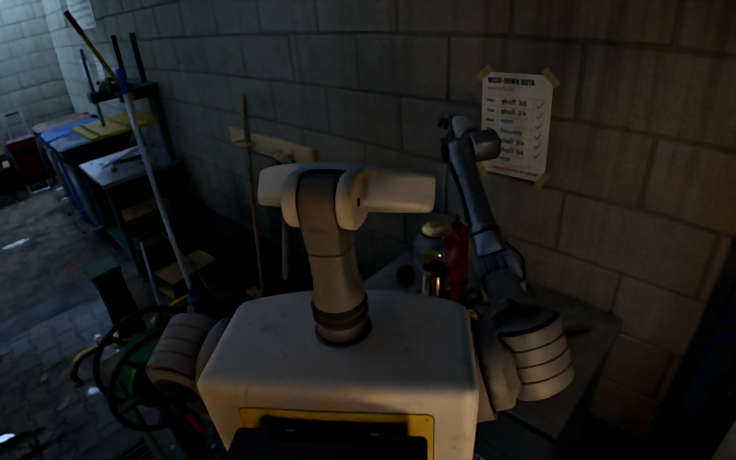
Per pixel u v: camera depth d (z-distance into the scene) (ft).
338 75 5.229
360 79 5.001
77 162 10.484
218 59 7.041
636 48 2.954
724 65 2.598
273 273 9.134
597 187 3.613
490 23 3.648
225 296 9.251
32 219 13.608
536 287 4.420
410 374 1.435
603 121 3.346
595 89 3.284
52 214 13.831
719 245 3.091
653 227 3.409
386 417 1.434
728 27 2.483
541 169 3.880
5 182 15.954
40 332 8.430
